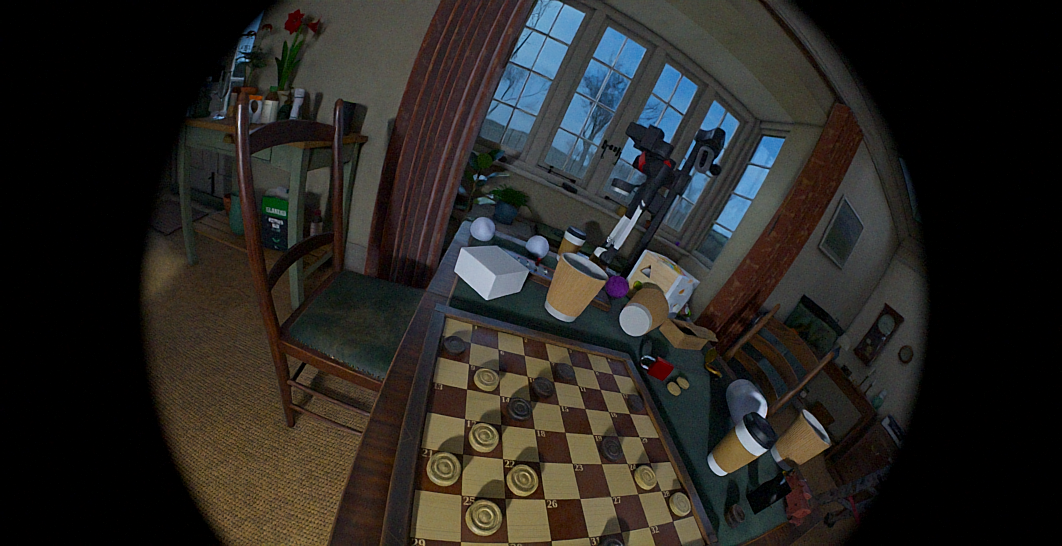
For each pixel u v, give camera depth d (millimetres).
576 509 230
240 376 697
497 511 197
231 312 848
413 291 831
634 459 309
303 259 1067
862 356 1950
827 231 1546
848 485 938
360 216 1338
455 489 206
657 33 1498
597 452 300
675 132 2004
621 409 380
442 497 196
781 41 871
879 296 1917
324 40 815
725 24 992
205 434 477
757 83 1362
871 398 1752
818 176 1188
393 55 936
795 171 1471
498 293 507
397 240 1296
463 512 192
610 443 309
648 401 412
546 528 205
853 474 1431
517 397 314
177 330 611
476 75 935
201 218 1098
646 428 365
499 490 221
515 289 548
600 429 333
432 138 1088
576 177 2191
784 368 870
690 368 611
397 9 810
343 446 745
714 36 1169
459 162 1135
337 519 149
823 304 2001
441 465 213
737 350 1103
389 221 1252
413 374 300
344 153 1019
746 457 307
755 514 292
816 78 956
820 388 2451
